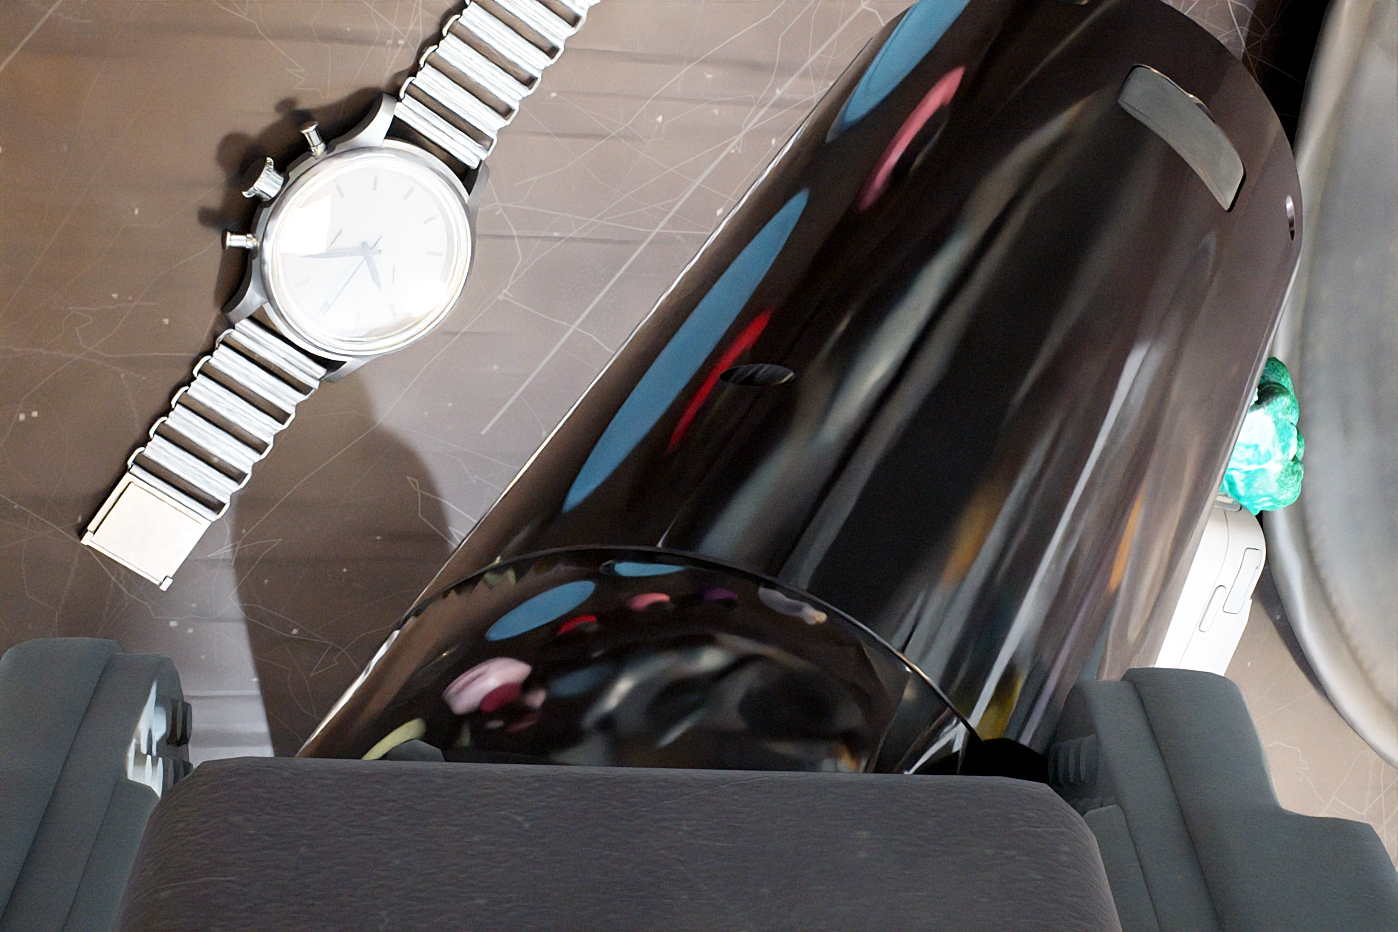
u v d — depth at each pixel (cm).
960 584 20.7
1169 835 17.4
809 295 23.4
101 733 18.1
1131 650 22.8
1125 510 23.2
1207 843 17.1
